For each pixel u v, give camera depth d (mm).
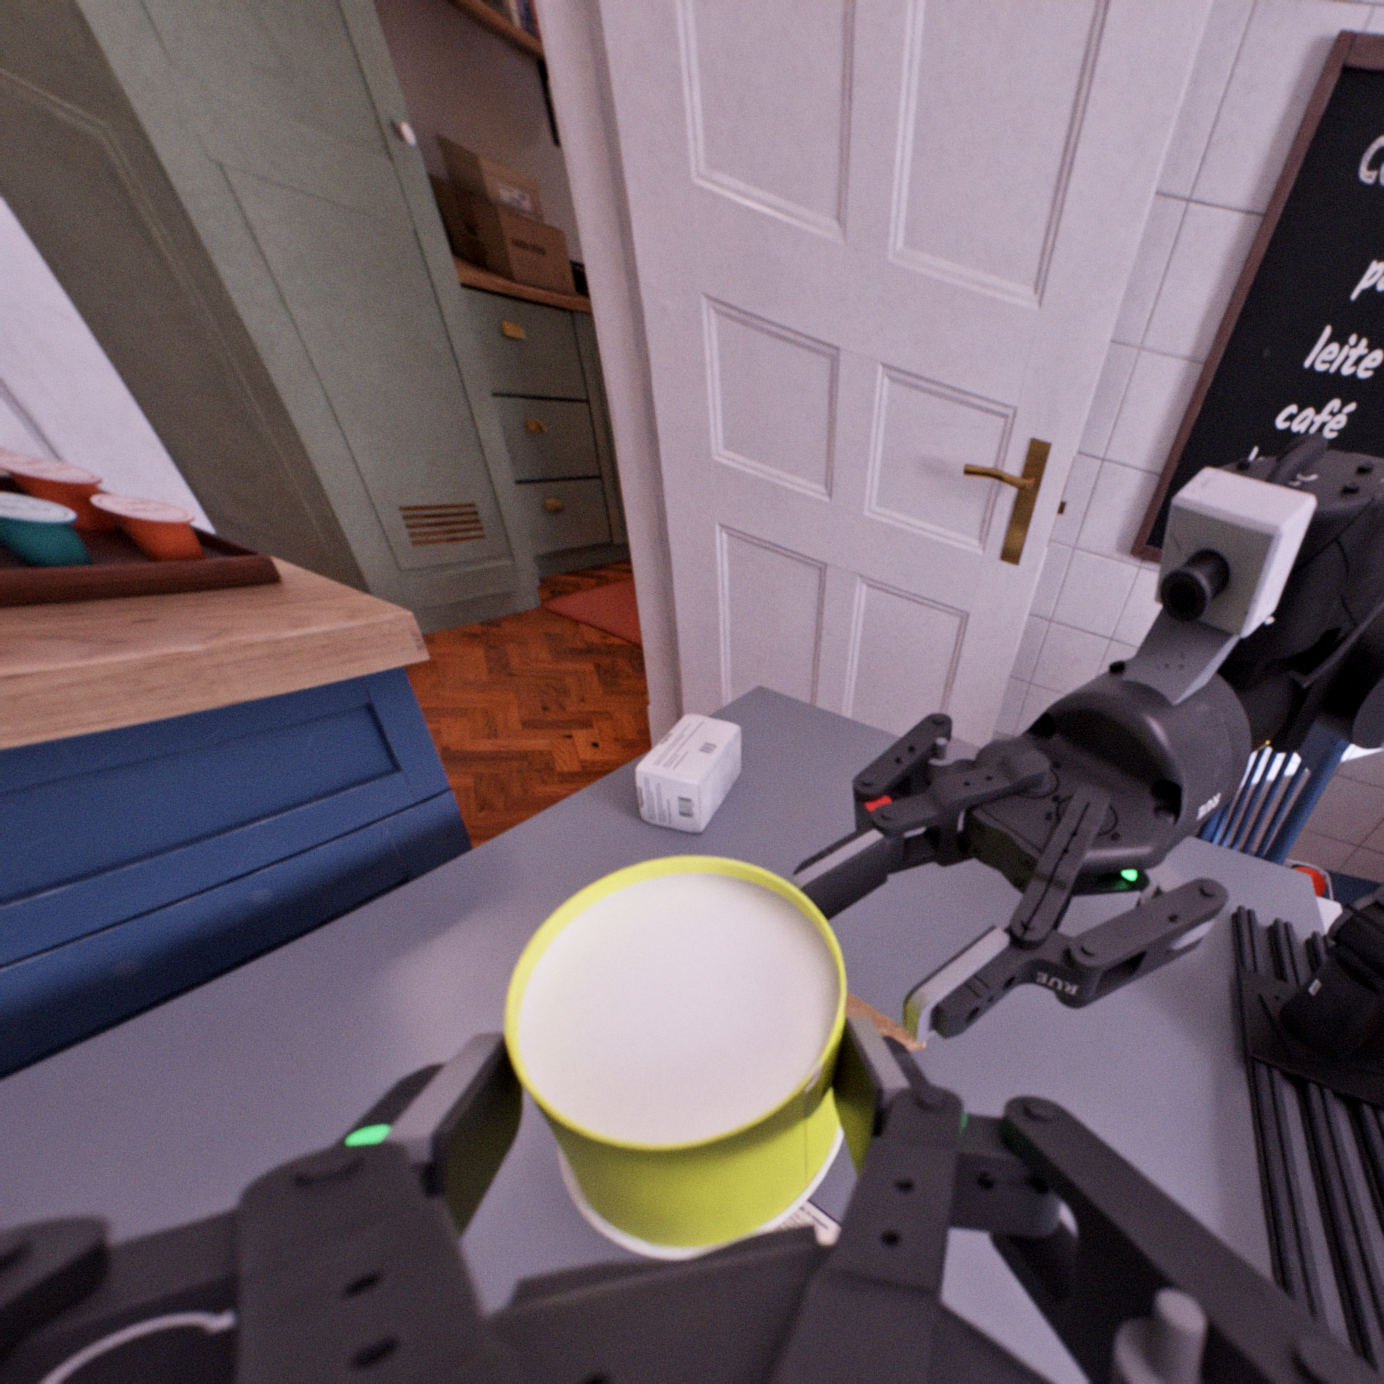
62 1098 435
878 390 1243
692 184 1185
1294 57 1078
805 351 1253
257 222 1791
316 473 1967
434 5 2469
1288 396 1224
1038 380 1164
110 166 1701
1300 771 1041
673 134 1164
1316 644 273
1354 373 1192
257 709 542
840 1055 145
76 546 495
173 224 1726
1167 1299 75
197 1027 474
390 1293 62
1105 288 1087
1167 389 1272
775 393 1304
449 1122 97
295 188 1835
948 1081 548
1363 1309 467
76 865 504
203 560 525
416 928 559
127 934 531
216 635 492
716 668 1675
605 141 1227
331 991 506
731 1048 130
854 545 1399
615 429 1479
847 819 810
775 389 1300
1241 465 243
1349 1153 586
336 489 2011
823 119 1104
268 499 2063
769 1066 130
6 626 452
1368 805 1582
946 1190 80
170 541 526
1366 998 578
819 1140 180
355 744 616
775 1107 118
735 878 147
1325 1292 490
